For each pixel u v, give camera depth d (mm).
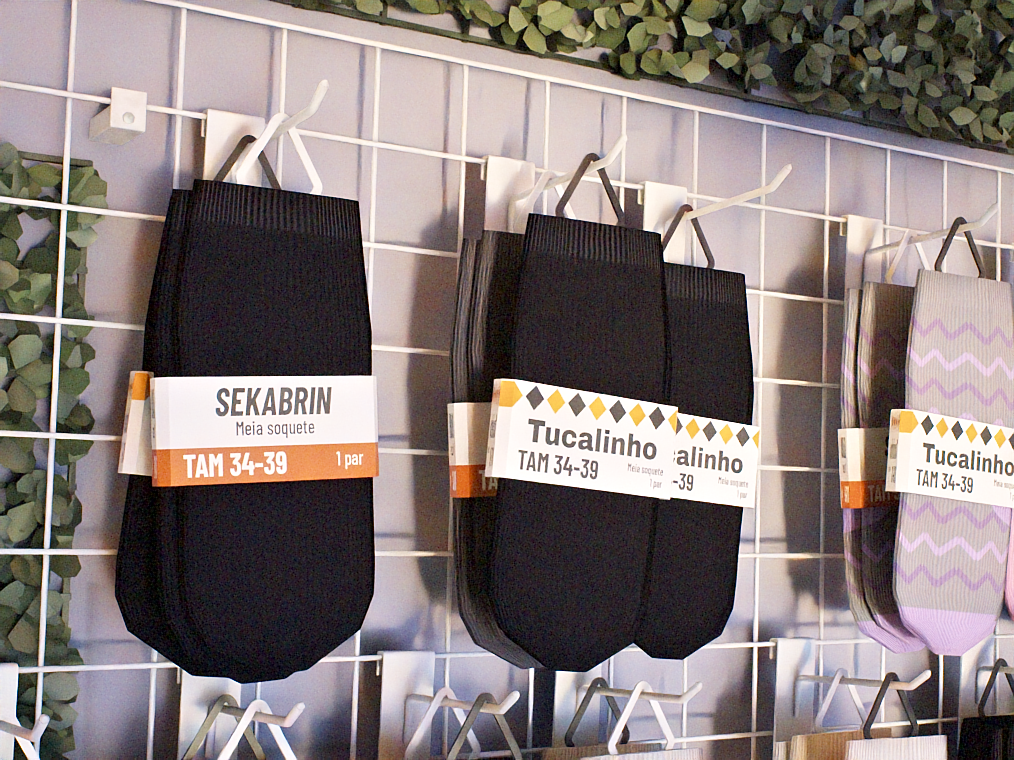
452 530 750
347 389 648
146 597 639
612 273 704
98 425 690
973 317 831
